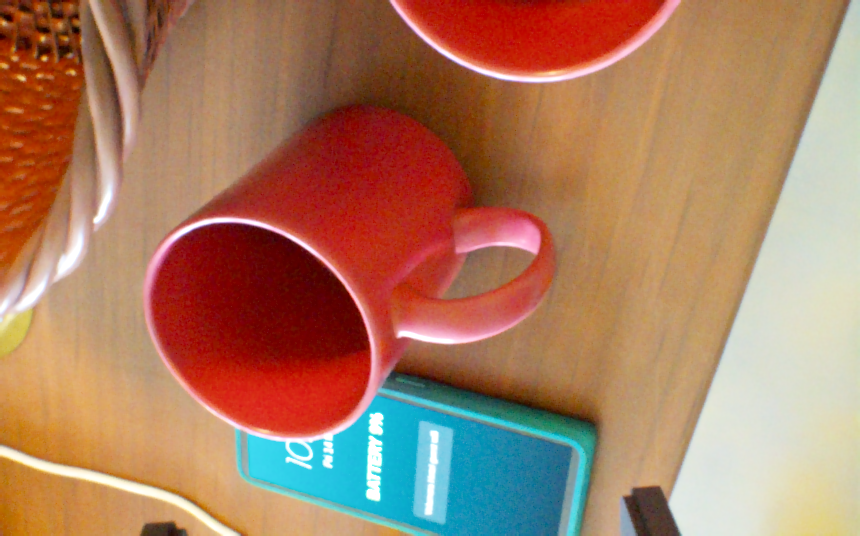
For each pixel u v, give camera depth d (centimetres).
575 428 40.2
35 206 32.7
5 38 40.6
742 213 34.8
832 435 56.6
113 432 51.3
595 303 38.4
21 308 29.2
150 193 43.3
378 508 45.3
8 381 52.2
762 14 31.6
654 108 34.2
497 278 39.3
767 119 33.1
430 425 42.1
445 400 41.4
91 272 46.7
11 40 40.7
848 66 47.6
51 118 36.8
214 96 40.0
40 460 54.2
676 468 40.6
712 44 32.6
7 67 39.7
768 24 31.7
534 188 37.0
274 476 46.7
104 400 50.4
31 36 40.0
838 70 47.8
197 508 51.4
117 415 50.6
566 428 40.2
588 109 35.0
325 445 44.7
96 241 45.7
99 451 52.3
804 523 59.9
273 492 49.2
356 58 37.1
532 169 36.7
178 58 39.7
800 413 56.7
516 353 40.6
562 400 40.9
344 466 44.9
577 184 36.4
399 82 37.0
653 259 36.7
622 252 37.0
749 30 32.0
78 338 49.0
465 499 43.3
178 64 39.9
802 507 59.5
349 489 45.4
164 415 49.4
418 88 36.8
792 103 32.6
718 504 61.4
